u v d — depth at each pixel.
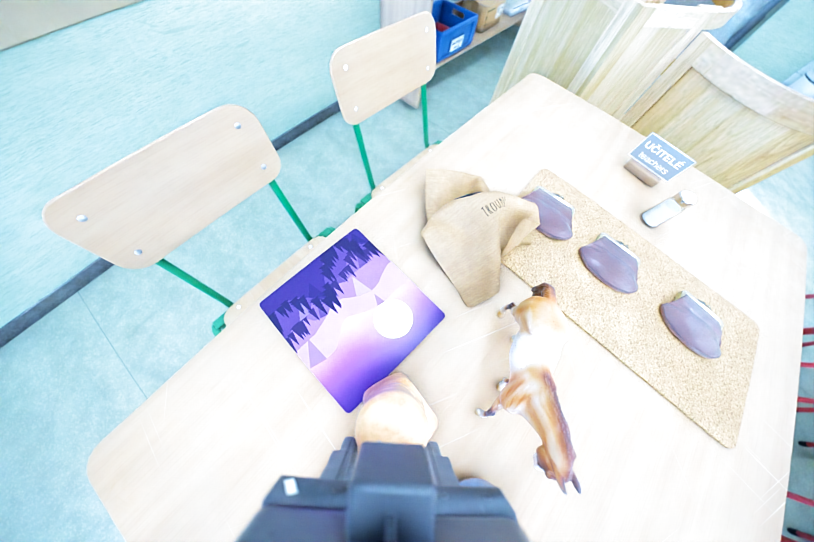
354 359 0.342
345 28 1.200
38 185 0.725
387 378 0.325
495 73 1.854
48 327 0.937
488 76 1.828
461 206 0.384
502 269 0.416
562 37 0.771
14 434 0.791
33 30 0.547
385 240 0.419
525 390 0.238
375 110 0.629
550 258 0.427
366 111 0.611
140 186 0.365
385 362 0.344
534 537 0.281
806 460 0.968
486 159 0.509
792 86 1.797
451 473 0.148
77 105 0.689
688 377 0.366
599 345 0.379
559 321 0.258
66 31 0.589
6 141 0.622
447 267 0.396
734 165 0.722
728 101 0.632
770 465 0.328
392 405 0.177
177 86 0.854
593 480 0.308
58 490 0.748
